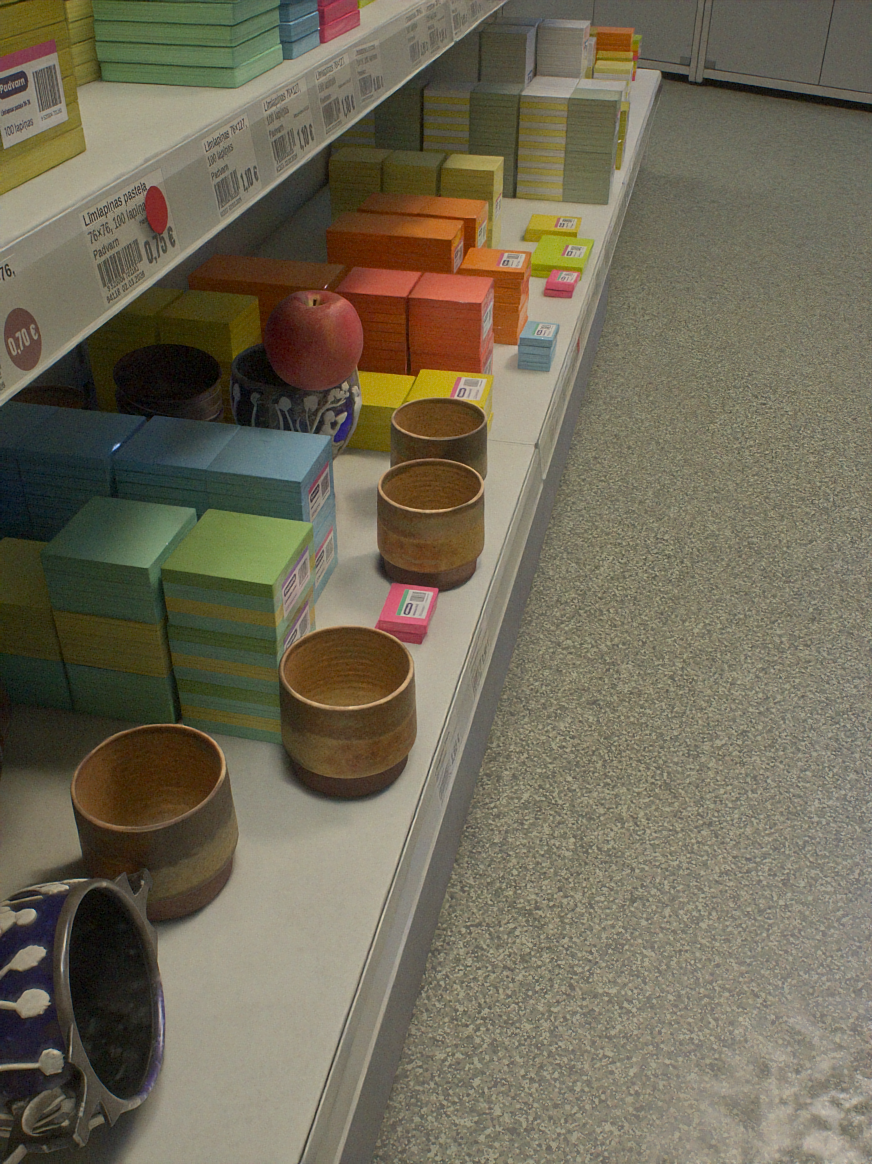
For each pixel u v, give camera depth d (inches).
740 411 70.10
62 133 18.10
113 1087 21.72
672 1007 35.16
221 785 24.86
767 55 144.76
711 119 136.31
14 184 16.96
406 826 28.10
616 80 92.62
